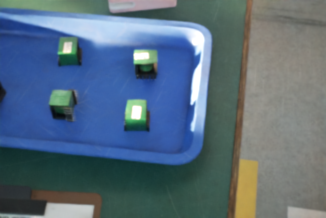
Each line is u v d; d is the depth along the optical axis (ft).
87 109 2.291
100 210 1.983
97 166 2.115
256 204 4.717
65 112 2.183
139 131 2.213
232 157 2.139
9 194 1.999
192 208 1.992
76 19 2.519
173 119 2.251
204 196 2.023
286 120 5.306
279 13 6.320
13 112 2.286
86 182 2.069
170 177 2.078
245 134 5.203
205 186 2.051
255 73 5.713
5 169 2.112
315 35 6.074
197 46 2.460
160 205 2.001
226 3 2.732
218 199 2.014
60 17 2.525
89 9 2.716
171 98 2.324
